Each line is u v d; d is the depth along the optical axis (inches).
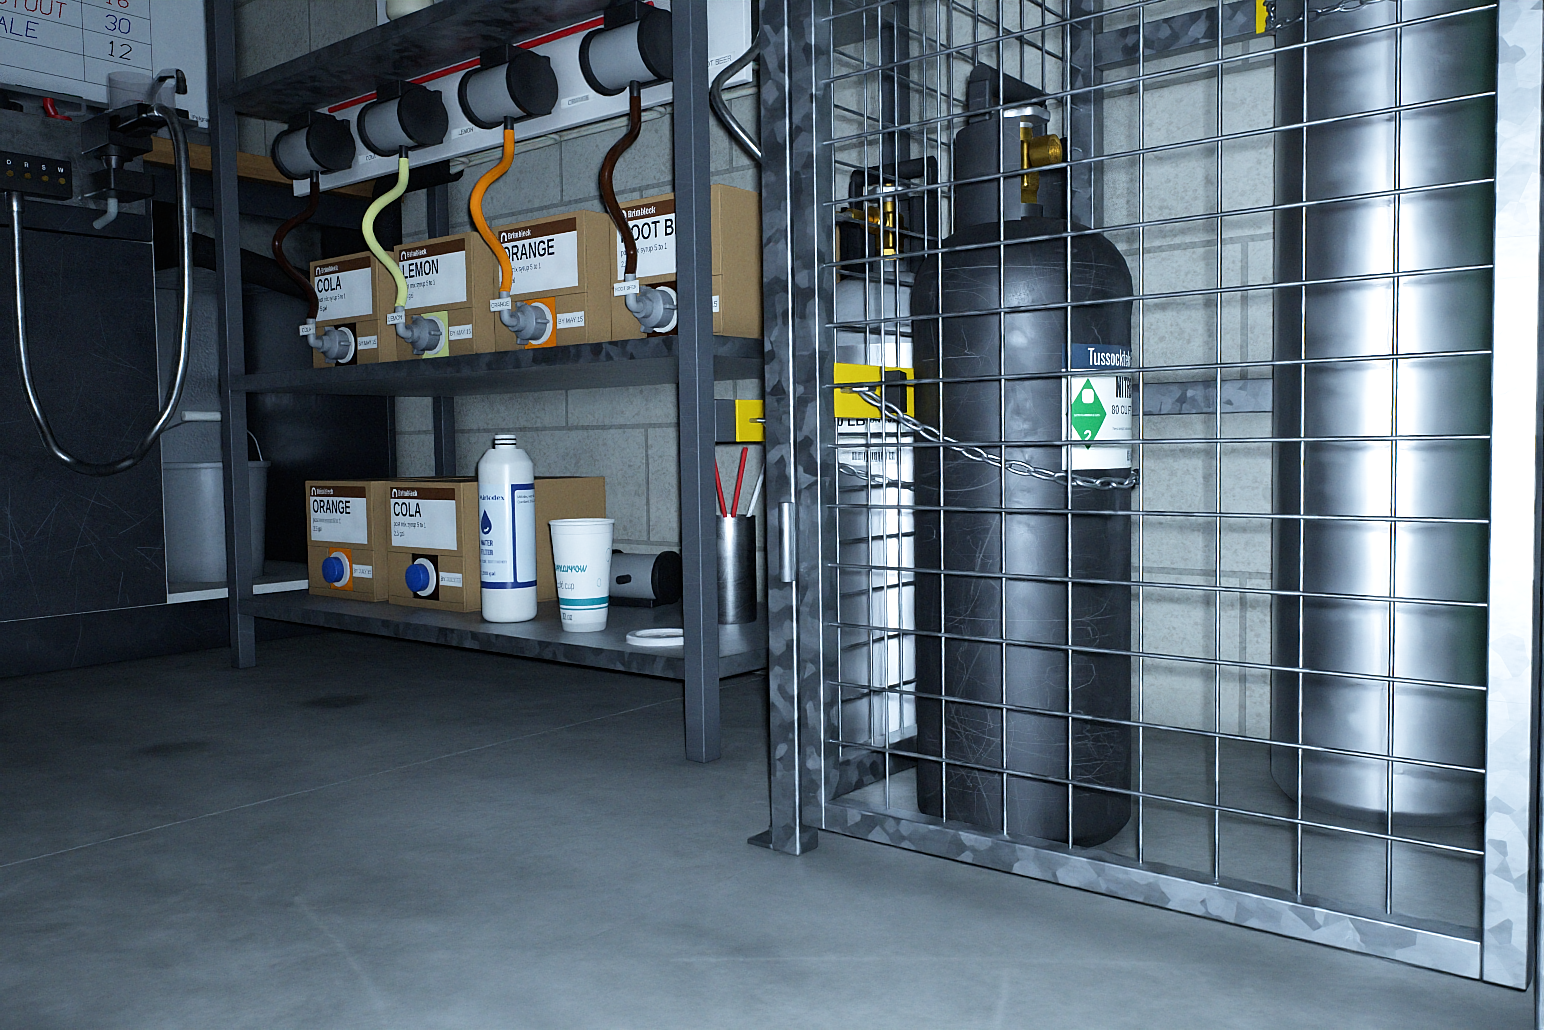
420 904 39.54
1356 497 45.81
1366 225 45.12
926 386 44.84
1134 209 61.50
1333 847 43.68
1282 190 48.51
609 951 35.64
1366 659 45.88
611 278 65.93
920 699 46.31
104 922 38.43
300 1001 32.70
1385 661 45.55
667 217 63.12
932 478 44.67
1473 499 44.86
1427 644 45.08
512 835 46.44
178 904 39.87
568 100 67.30
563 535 65.18
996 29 65.75
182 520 94.09
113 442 83.38
